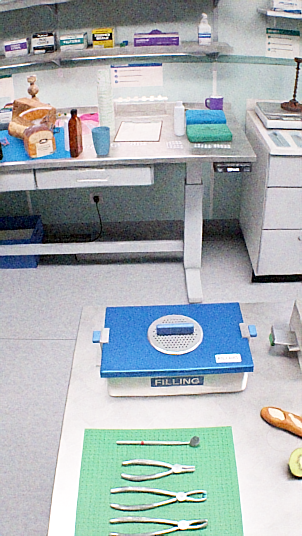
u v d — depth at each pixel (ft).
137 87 8.373
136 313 3.391
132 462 2.631
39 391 6.704
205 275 8.990
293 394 3.055
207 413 2.972
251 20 7.541
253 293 8.478
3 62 7.211
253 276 8.654
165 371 2.927
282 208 7.499
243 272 9.025
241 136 7.102
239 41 7.800
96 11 7.486
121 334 3.212
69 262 9.507
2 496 5.152
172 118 7.937
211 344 3.100
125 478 2.548
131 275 9.070
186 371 2.938
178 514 2.347
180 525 2.250
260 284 8.691
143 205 9.867
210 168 9.351
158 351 3.065
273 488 2.452
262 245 7.931
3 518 4.857
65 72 8.179
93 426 2.911
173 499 2.402
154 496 2.458
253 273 8.613
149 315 3.368
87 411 3.016
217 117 7.511
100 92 6.835
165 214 9.992
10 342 7.590
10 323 7.990
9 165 6.508
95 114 8.227
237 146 6.735
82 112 8.417
